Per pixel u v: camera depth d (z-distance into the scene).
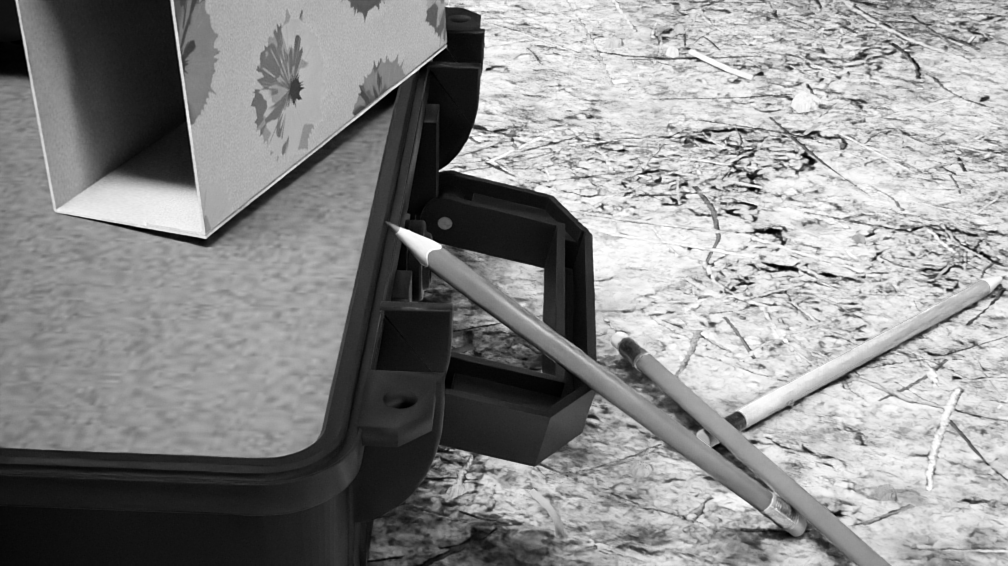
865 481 0.590
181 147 0.548
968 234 0.759
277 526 0.399
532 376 0.507
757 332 0.678
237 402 0.424
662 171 0.808
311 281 0.479
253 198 0.513
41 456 0.389
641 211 0.770
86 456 0.390
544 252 0.602
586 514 0.569
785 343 0.671
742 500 0.579
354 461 0.400
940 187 0.801
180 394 0.426
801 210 0.775
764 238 0.750
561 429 0.502
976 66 0.939
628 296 0.701
